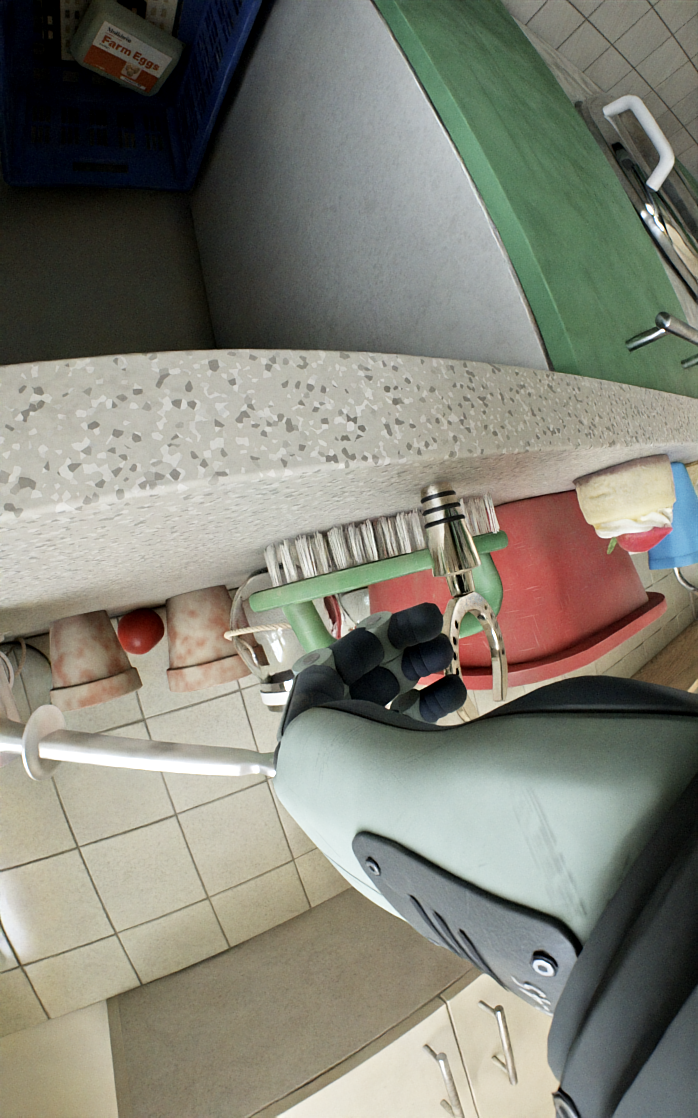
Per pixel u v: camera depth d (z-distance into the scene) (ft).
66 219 2.126
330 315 1.477
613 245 1.110
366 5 0.930
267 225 1.711
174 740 2.077
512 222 0.842
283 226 1.607
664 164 1.410
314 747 0.261
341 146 1.210
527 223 0.850
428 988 1.513
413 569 0.865
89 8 1.256
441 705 0.475
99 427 0.321
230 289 2.154
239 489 0.402
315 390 0.421
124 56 1.487
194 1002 1.615
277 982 1.704
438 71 0.848
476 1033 1.458
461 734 0.201
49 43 1.399
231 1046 1.351
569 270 0.899
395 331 1.233
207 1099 1.106
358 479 0.494
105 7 1.252
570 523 1.386
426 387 0.493
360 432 0.439
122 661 1.395
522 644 1.254
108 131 1.849
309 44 1.187
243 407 0.383
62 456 0.305
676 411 0.891
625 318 1.012
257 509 0.513
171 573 0.916
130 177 1.891
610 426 0.697
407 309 1.172
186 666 1.637
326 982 1.662
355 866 0.242
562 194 1.006
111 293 2.230
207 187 2.204
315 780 0.251
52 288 2.064
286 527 0.712
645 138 1.956
